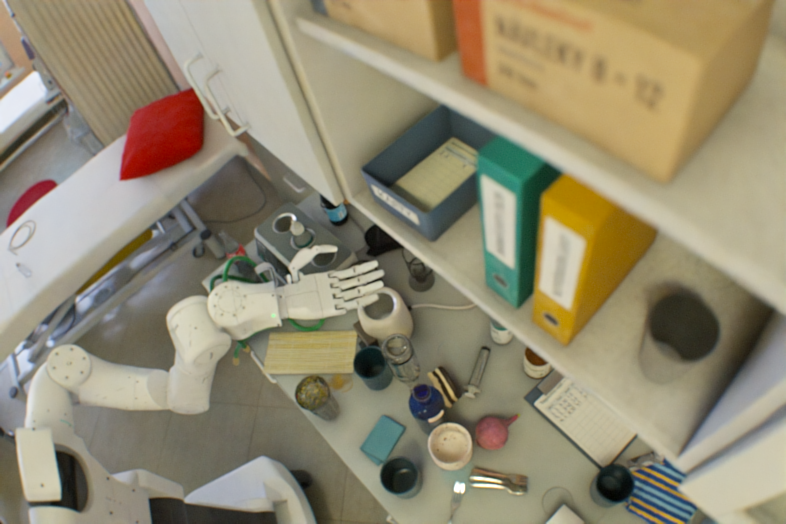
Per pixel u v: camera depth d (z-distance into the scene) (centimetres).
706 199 29.9
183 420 220.0
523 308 61.7
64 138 384.0
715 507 42.8
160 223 269.4
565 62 31.0
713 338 46.5
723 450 39.5
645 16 25.8
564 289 49.0
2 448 225.1
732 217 28.8
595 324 58.7
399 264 137.9
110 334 255.9
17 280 210.4
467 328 123.6
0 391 247.5
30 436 70.0
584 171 33.9
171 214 291.1
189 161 230.3
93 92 254.1
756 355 45.7
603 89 29.9
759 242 27.4
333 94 63.2
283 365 126.0
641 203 31.4
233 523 130.7
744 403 35.2
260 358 129.2
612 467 90.7
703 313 48.2
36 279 207.6
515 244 50.8
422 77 41.9
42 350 258.7
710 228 28.7
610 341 57.1
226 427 214.8
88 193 234.4
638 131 29.9
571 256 44.1
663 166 30.0
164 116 229.8
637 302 59.1
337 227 149.3
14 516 200.0
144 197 222.4
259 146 230.1
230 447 209.1
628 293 60.1
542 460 102.6
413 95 73.4
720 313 56.0
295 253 131.5
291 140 74.0
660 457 95.3
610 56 27.8
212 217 290.4
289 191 243.9
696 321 49.6
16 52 354.5
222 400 222.7
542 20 30.0
